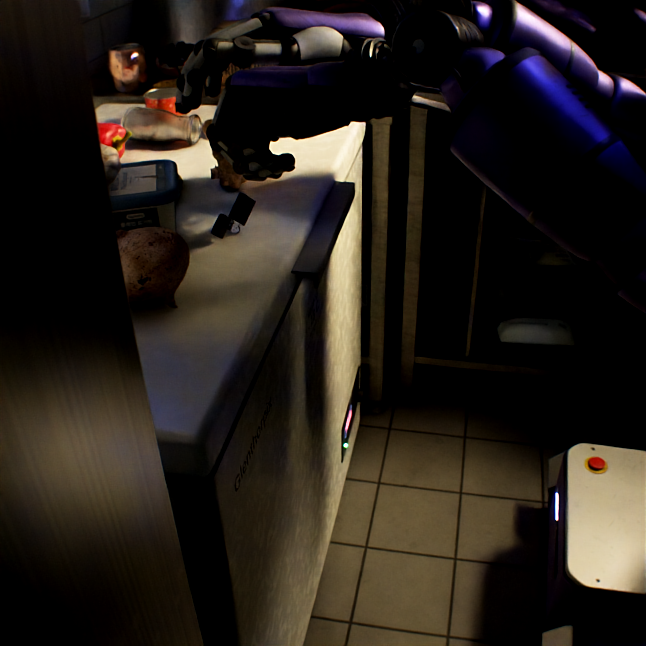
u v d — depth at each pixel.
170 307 0.835
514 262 1.922
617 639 1.177
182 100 0.925
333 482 1.511
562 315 1.950
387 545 1.588
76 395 0.407
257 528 0.897
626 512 1.288
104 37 1.780
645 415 1.877
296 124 0.930
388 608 1.448
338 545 1.591
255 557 0.899
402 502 1.695
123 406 0.470
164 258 0.783
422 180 1.642
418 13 0.718
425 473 1.773
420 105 0.839
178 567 0.597
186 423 0.666
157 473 0.537
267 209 1.054
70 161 0.376
